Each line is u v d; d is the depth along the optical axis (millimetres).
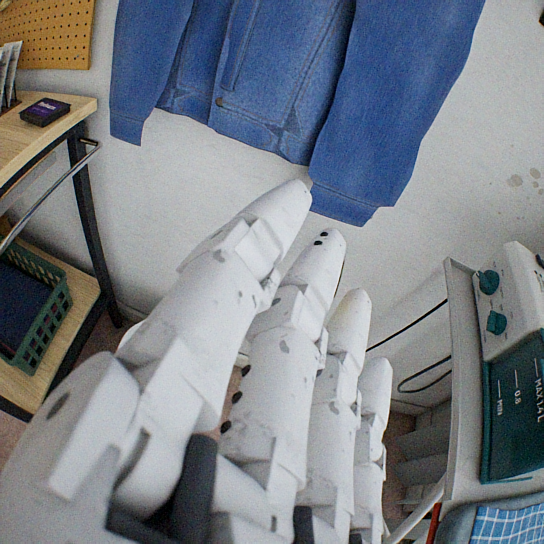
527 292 314
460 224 503
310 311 71
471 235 512
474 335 387
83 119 468
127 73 360
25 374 645
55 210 762
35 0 258
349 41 280
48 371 683
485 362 345
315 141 421
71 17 312
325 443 55
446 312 682
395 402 1117
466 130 378
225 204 611
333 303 757
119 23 301
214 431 973
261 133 427
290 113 387
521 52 247
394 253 597
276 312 67
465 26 225
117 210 698
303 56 318
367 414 81
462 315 403
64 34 339
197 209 638
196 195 610
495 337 342
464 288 441
